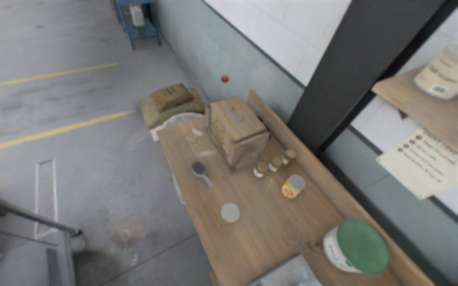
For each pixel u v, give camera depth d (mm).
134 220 1622
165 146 1034
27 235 1486
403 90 494
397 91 489
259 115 1230
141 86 2670
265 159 1043
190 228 1624
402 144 745
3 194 1650
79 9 3944
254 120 895
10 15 3531
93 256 1444
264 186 946
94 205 1665
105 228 1565
